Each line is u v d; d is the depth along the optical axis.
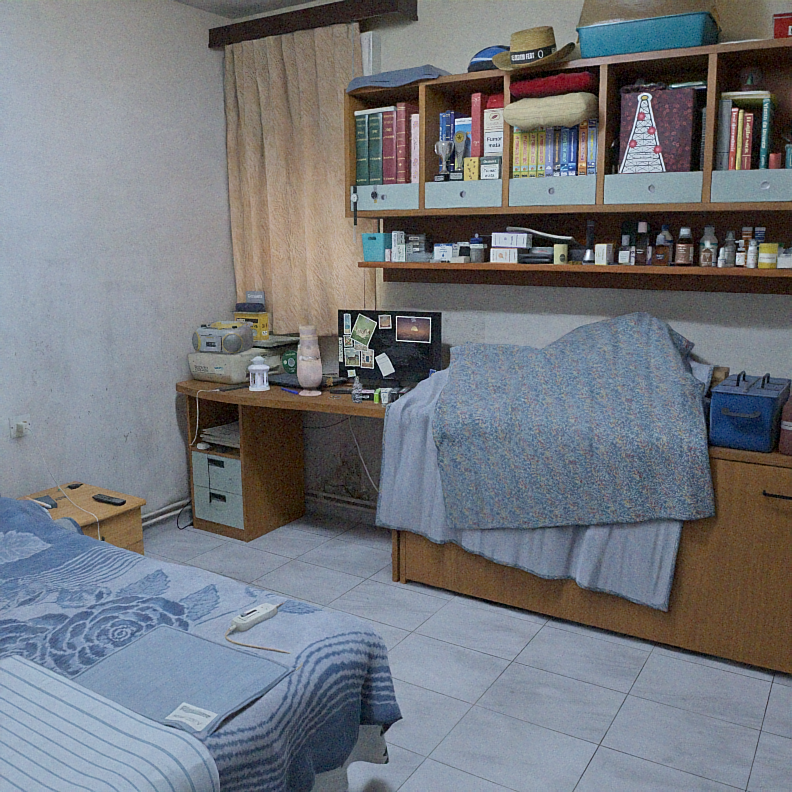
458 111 3.297
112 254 3.411
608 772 2.046
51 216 3.131
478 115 3.049
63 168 3.153
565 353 2.919
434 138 3.183
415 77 3.064
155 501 3.772
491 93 3.205
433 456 3.031
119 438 3.547
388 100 3.408
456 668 2.579
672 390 2.613
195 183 3.786
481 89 3.162
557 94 2.773
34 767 1.304
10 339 3.032
